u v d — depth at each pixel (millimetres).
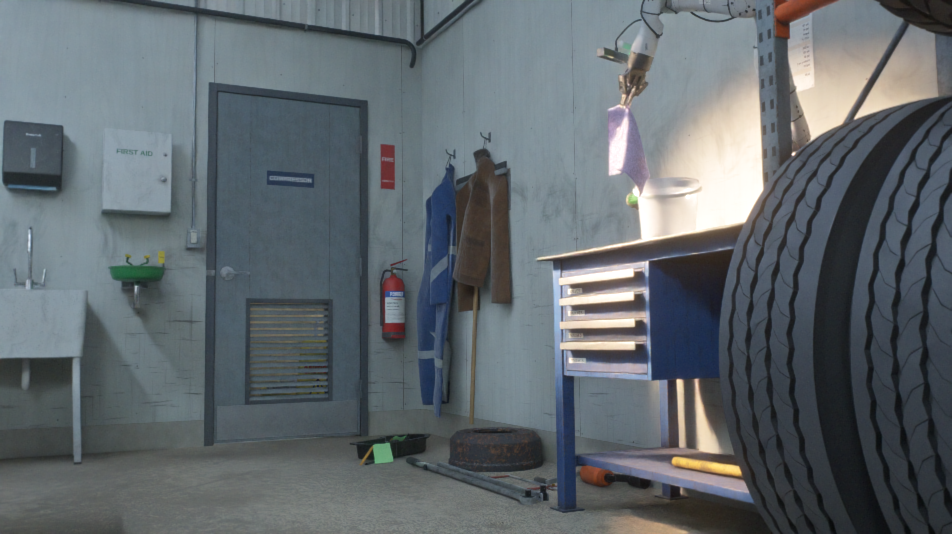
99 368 4796
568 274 3026
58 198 4770
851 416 1416
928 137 1391
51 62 4807
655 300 2619
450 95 5367
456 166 5259
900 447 1266
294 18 5464
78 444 4319
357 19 5652
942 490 1221
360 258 5497
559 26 4200
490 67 4871
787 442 1467
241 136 5237
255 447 4918
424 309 5253
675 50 3397
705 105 3230
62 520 2948
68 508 3162
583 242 3961
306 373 5629
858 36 2614
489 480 3581
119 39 4974
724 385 1593
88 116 4870
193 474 3940
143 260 4940
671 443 3226
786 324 1460
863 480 1421
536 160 4373
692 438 3251
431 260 5116
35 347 4252
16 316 4218
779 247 1531
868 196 1483
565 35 4148
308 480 3733
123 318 4870
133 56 5001
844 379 1417
